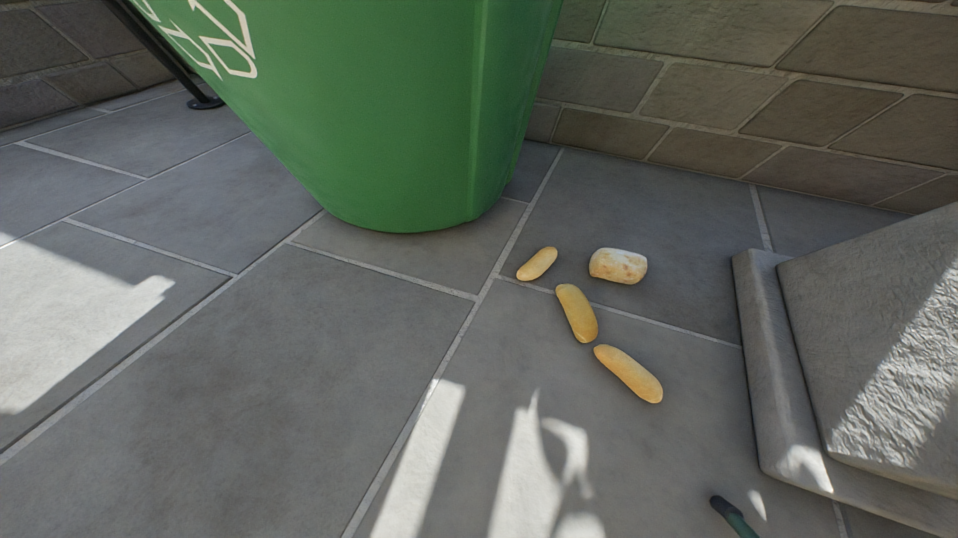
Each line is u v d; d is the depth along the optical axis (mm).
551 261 492
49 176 622
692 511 307
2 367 370
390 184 393
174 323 421
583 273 511
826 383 328
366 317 437
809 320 378
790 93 522
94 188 604
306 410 353
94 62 806
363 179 382
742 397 384
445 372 390
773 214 640
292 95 265
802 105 533
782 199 679
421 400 368
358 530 287
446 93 283
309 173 397
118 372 375
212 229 542
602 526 296
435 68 256
